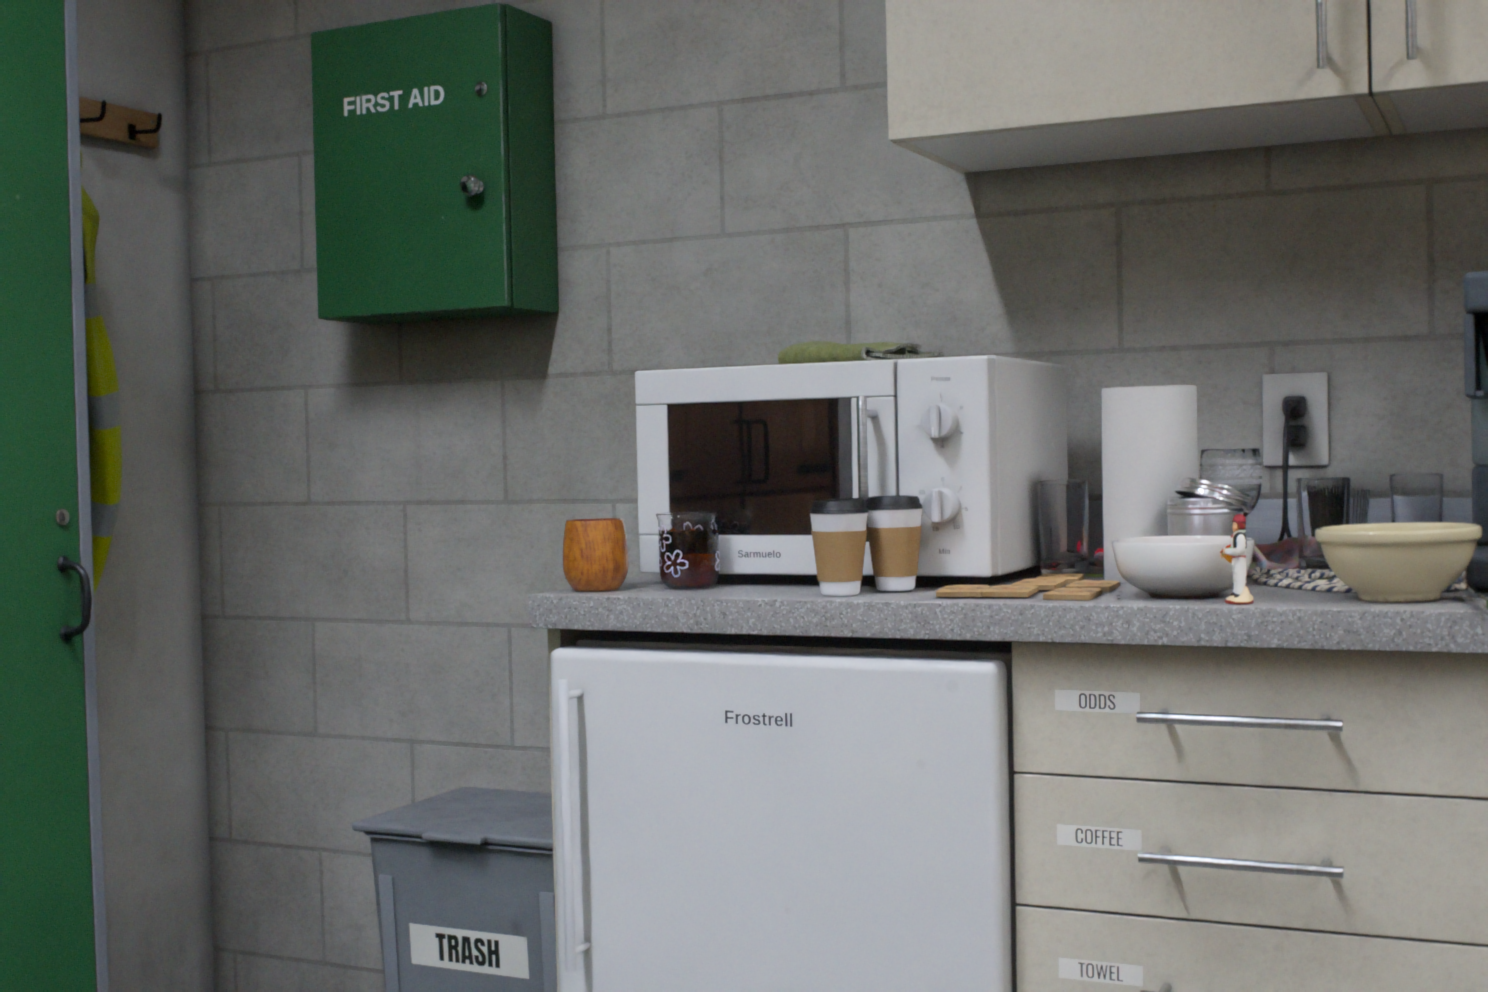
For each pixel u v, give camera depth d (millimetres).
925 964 1863
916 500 1968
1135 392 2011
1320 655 1715
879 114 2507
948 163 2358
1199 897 1774
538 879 2407
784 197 2576
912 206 2491
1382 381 2227
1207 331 2319
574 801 2044
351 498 2936
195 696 3073
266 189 2991
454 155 2642
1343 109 2020
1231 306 2305
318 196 2755
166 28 3017
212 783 3091
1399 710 1685
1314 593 1837
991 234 2442
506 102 2616
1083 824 1824
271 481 3009
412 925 2506
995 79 2112
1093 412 2390
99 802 2272
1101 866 1817
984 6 2115
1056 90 2081
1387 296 2220
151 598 2978
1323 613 1674
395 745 2915
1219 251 2309
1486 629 1612
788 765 1924
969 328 2461
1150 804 1793
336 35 2730
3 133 2137
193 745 3067
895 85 2168
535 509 2780
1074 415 2401
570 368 2743
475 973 2466
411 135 2675
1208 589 1800
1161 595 1827
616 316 2705
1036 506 2161
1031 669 1842
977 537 1994
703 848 1973
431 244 2666
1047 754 1838
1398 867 1690
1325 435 2254
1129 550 1814
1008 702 1879
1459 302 2183
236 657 3057
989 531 1988
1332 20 1942
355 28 2713
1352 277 2238
